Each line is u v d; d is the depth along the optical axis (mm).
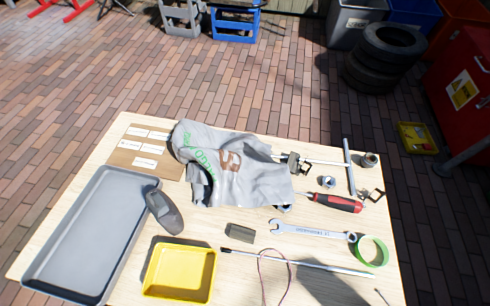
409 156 1340
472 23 1617
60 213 476
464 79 1320
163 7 1859
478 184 1242
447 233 1085
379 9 1655
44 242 442
